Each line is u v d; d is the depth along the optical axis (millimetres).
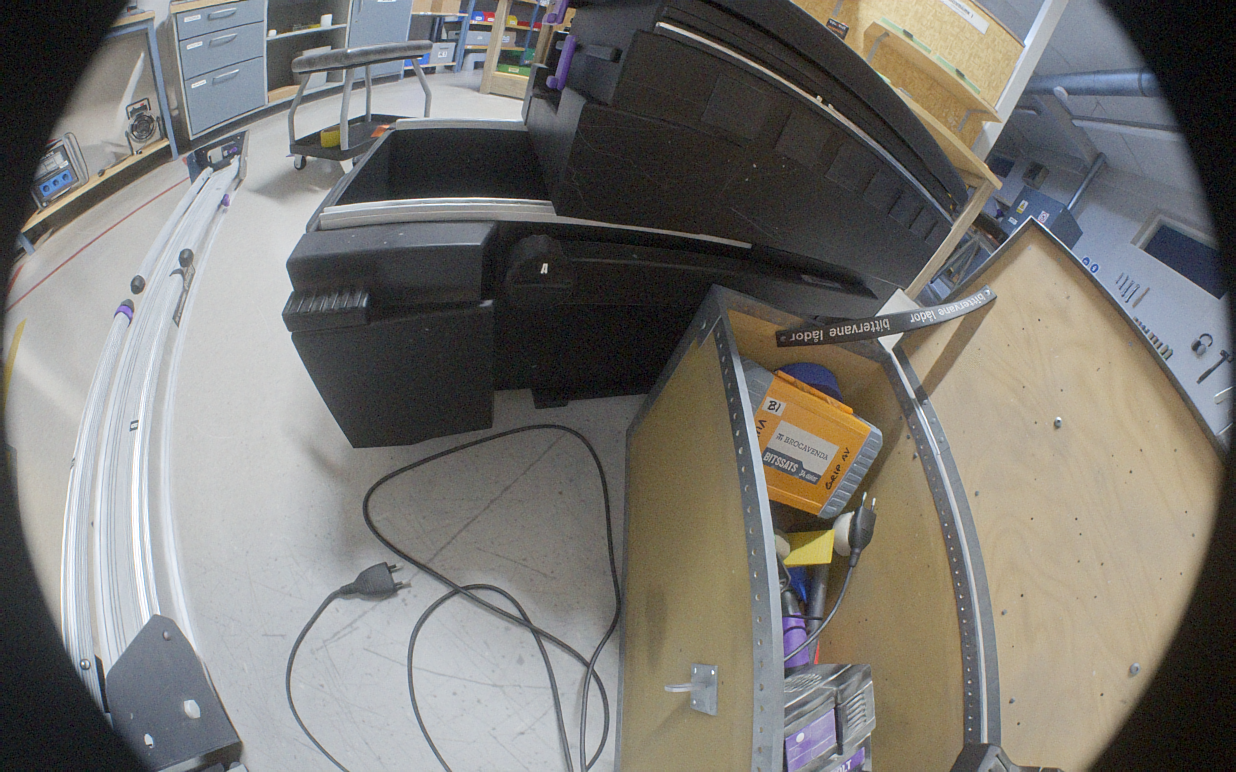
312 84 1269
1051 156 1575
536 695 253
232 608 168
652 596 273
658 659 224
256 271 445
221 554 195
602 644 294
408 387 273
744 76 174
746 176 246
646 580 295
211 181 473
